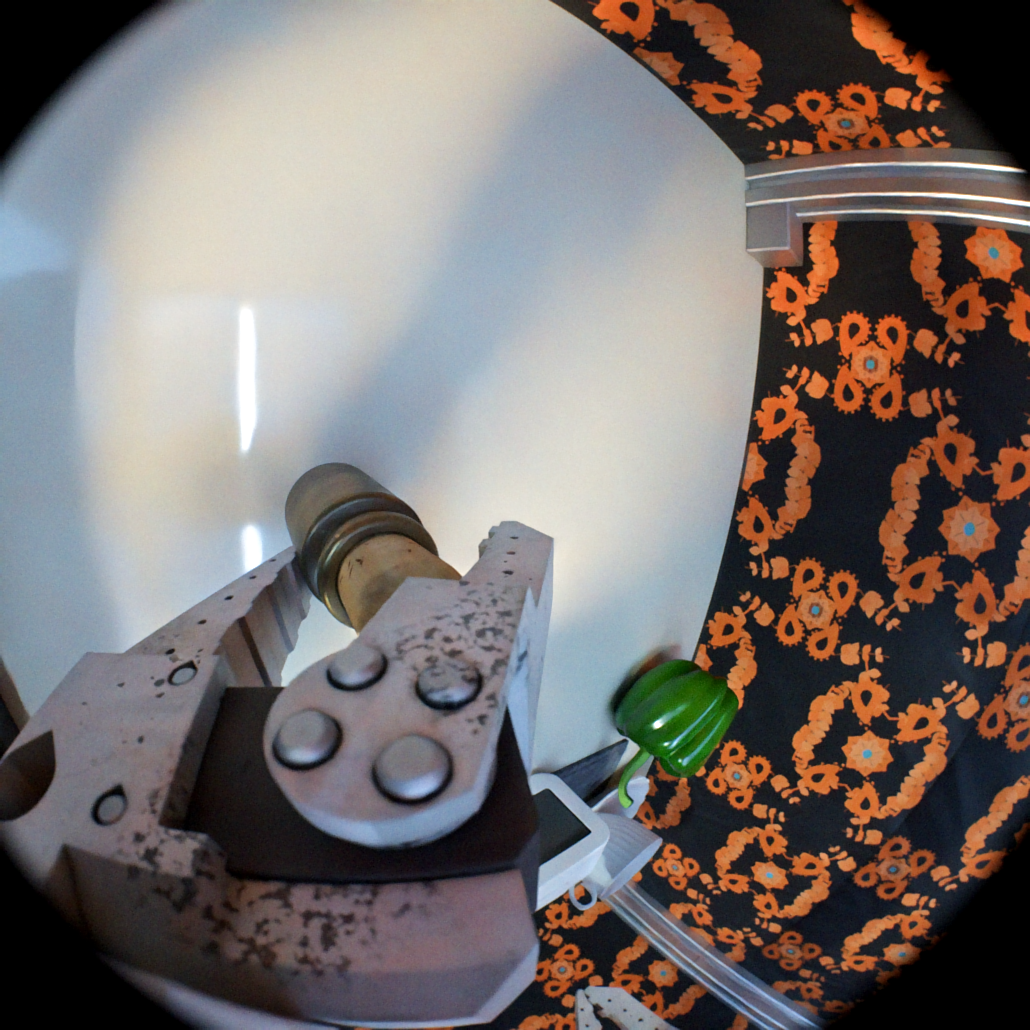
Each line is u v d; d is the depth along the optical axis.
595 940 0.340
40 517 0.073
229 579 0.115
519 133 0.127
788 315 0.256
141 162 0.062
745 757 0.301
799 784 0.253
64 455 0.075
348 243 0.109
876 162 0.141
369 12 0.076
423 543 0.093
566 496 0.194
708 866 0.317
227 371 0.101
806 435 0.259
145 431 0.090
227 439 0.106
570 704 0.249
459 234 0.129
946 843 0.129
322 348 0.116
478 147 0.121
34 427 0.067
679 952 0.288
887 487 0.210
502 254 0.141
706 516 0.288
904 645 0.197
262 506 0.117
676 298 0.206
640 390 0.206
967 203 0.105
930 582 0.184
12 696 0.067
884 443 0.210
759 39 0.098
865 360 0.213
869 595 0.223
